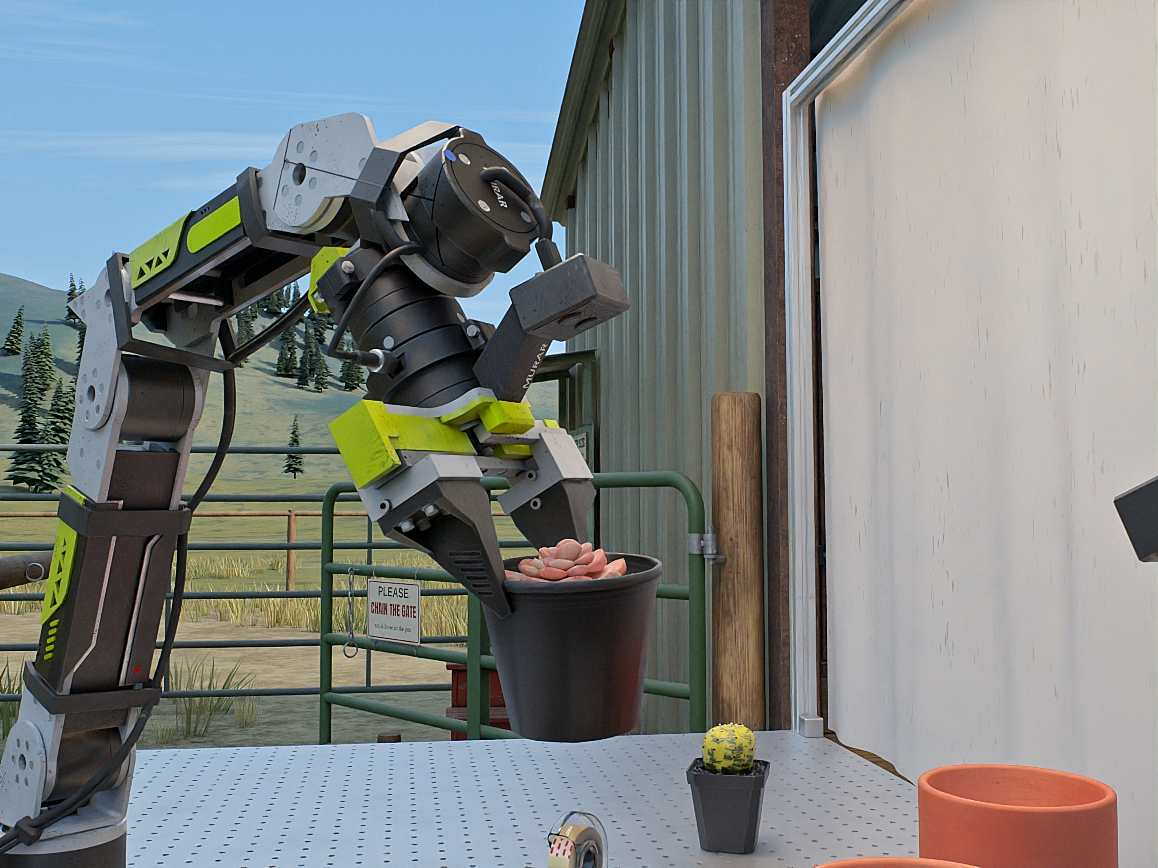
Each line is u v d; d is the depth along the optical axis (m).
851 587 1.563
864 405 1.547
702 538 2.881
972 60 1.243
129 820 1.187
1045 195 1.100
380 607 3.847
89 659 0.769
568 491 0.598
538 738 0.523
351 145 0.567
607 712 0.519
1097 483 1.001
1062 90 1.057
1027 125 1.134
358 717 6.723
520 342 0.548
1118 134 0.994
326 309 0.606
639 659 0.529
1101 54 1.012
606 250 5.335
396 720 6.629
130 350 0.717
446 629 10.689
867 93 1.526
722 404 2.942
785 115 1.719
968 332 1.260
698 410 3.779
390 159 0.542
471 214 0.525
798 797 1.282
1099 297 1.006
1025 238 1.134
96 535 0.739
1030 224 1.127
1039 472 1.107
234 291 0.740
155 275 0.690
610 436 5.215
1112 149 1.000
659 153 4.357
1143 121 0.958
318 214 0.587
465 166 0.540
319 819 1.193
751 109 3.236
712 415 2.977
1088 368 1.014
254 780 1.364
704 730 2.857
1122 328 0.986
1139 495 0.446
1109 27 1.005
